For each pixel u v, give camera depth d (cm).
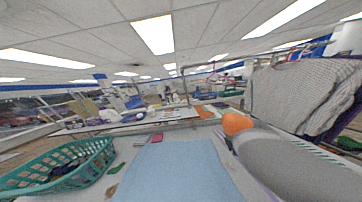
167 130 104.5
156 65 314.6
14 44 99.6
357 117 156.5
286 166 11.5
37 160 60.5
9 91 262.3
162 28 112.8
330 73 33.4
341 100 32.2
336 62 31.5
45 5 65.1
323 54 219.2
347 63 29.6
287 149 13.1
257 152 14.8
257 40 219.9
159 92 640.8
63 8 69.3
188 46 187.1
